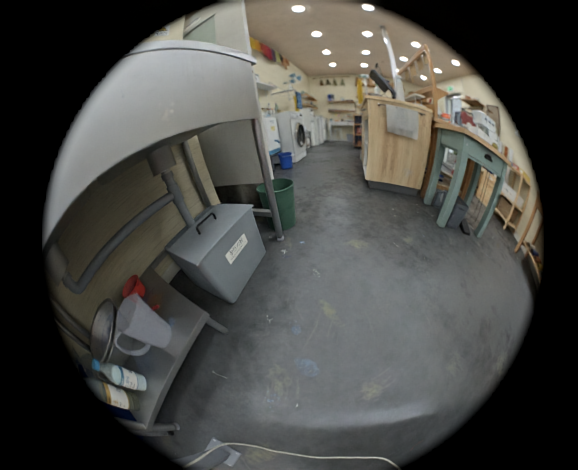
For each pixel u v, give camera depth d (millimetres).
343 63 1917
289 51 1424
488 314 235
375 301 522
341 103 3578
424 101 2014
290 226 931
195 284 688
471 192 649
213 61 157
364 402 252
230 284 558
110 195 309
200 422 186
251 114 386
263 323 522
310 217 1001
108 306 254
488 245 510
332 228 889
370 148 1004
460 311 349
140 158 287
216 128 739
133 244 478
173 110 163
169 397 233
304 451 130
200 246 456
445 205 673
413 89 2036
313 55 1626
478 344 181
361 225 878
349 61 1741
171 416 157
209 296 629
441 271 531
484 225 510
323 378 348
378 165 1074
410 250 674
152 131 147
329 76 2924
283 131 1870
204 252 430
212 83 205
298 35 819
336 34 690
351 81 2828
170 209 673
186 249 455
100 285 274
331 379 341
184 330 328
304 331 484
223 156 886
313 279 647
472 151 326
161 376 199
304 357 412
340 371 356
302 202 1170
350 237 812
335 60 1803
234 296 589
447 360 235
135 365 190
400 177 1051
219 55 154
